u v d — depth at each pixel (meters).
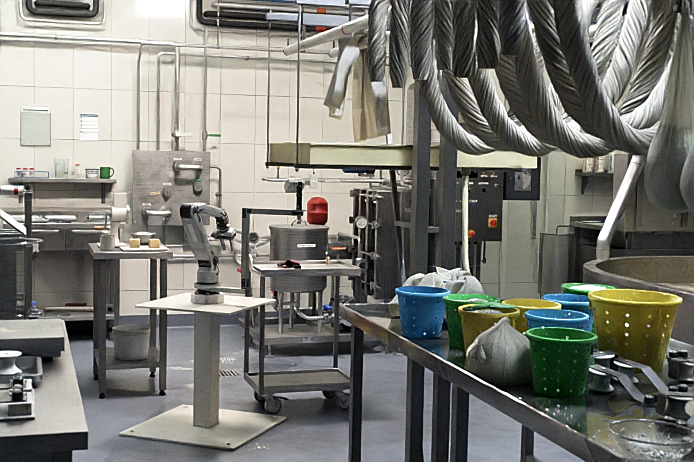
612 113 2.474
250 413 5.581
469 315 3.034
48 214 7.871
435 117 3.381
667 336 2.999
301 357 7.207
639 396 2.658
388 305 3.805
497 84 8.979
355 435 3.922
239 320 7.878
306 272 5.554
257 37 8.298
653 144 2.250
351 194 7.817
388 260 7.371
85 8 7.822
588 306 3.283
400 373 6.748
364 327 3.661
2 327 2.813
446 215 4.109
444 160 4.090
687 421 2.417
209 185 8.084
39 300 7.934
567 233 9.304
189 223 5.071
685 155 2.188
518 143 3.044
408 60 3.115
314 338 7.240
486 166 4.260
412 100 7.787
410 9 2.936
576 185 9.295
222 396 6.011
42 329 2.795
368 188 7.866
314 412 5.684
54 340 2.688
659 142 2.227
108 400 5.859
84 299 8.037
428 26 2.915
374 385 6.381
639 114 2.639
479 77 2.979
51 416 2.160
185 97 8.158
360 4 3.941
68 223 7.455
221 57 8.165
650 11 2.222
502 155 4.279
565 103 2.590
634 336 2.965
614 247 9.364
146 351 6.064
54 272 7.952
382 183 7.742
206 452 4.887
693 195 2.091
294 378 5.856
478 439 5.212
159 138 8.120
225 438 5.085
